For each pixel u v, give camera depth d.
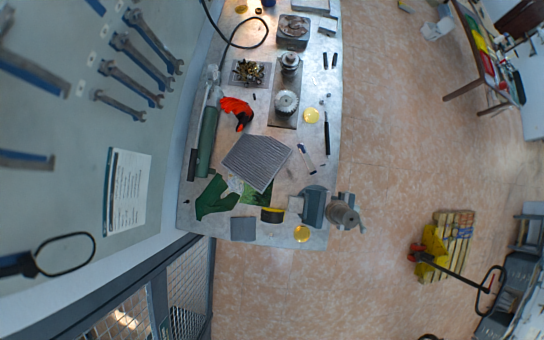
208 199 0.766
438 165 1.683
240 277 1.569
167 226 0.709
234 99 0.668
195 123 0.823
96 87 0.284
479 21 1.124
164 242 0.681
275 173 0.739
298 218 0.779
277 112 0.721
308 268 1.580
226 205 0.776
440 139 1.716
